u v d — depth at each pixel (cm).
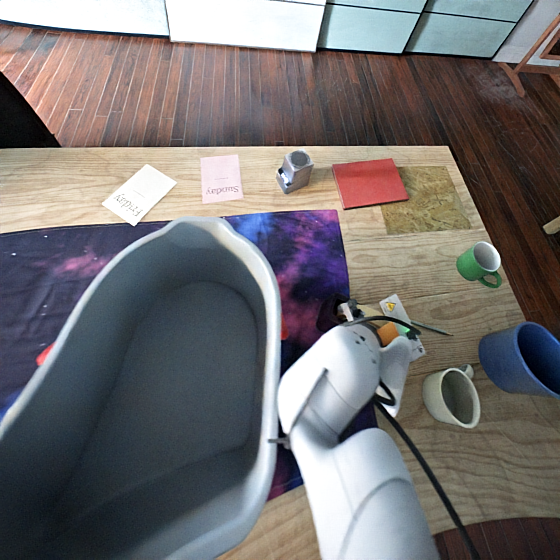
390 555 24.2
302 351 75.5
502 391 79.7
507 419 77.1
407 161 116.5
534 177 230.1
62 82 196.5
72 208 84.0
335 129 218.7
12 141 130.3
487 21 273.6
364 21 251.1
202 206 91.5
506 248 190.7
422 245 98.1
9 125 126.9
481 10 264.1
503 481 72.2
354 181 104.4
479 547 124.9
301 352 75.4
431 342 82.5
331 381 32.1
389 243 96.3
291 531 62.5
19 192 84.3
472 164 225.3
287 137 206.3
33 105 183.6
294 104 224.7
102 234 81.7
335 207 99.6
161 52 228.5
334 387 32.0
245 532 43.3
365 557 24.4
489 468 72.3
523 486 72.9
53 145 146.2
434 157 120.4
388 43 270.9
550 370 76.2
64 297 73.0
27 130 133.2
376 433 28.4
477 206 204.7
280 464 64.9
